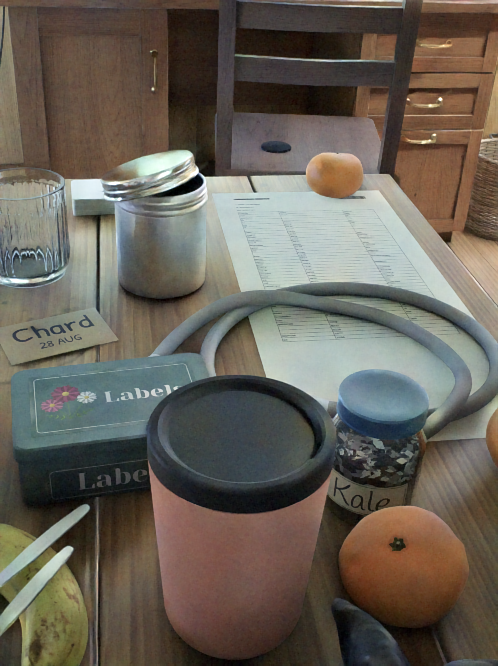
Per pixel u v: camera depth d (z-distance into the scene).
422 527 0.450
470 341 0.713
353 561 0.447
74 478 0.512
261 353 0.683
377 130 2.363
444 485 0.555
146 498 0.532
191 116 2.889
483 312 0.758
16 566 0.440
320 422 0.397
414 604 0.428
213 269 0.810
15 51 2.100
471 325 0.715
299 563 0.397
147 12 2.098
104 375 0.560
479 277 2.445
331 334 0.714
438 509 0.535
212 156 2.978
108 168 2.306
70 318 0.714
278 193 0.985
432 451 0.585
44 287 0.765
